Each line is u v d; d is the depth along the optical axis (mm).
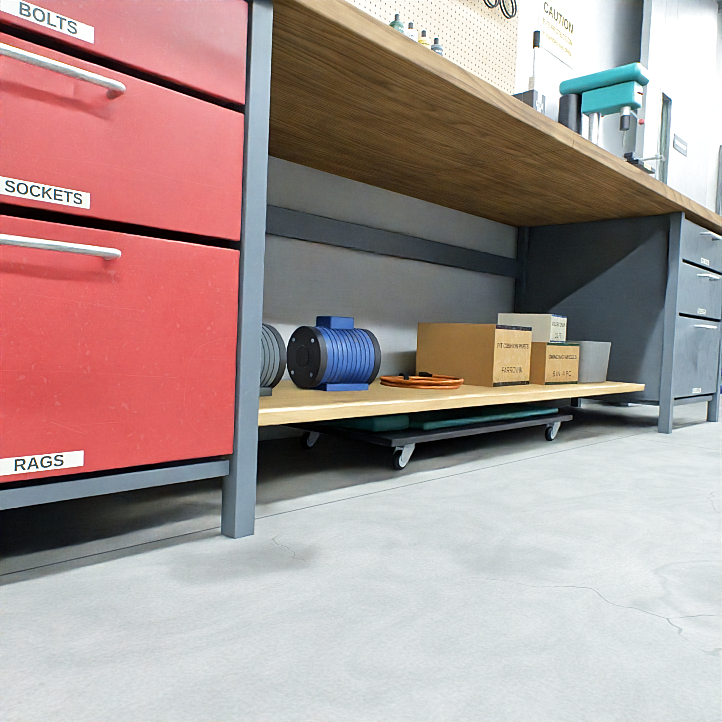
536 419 2066
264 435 1991
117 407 887
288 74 1322
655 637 750
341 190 2168
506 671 659
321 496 1335
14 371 789
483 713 583
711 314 2858
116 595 805
